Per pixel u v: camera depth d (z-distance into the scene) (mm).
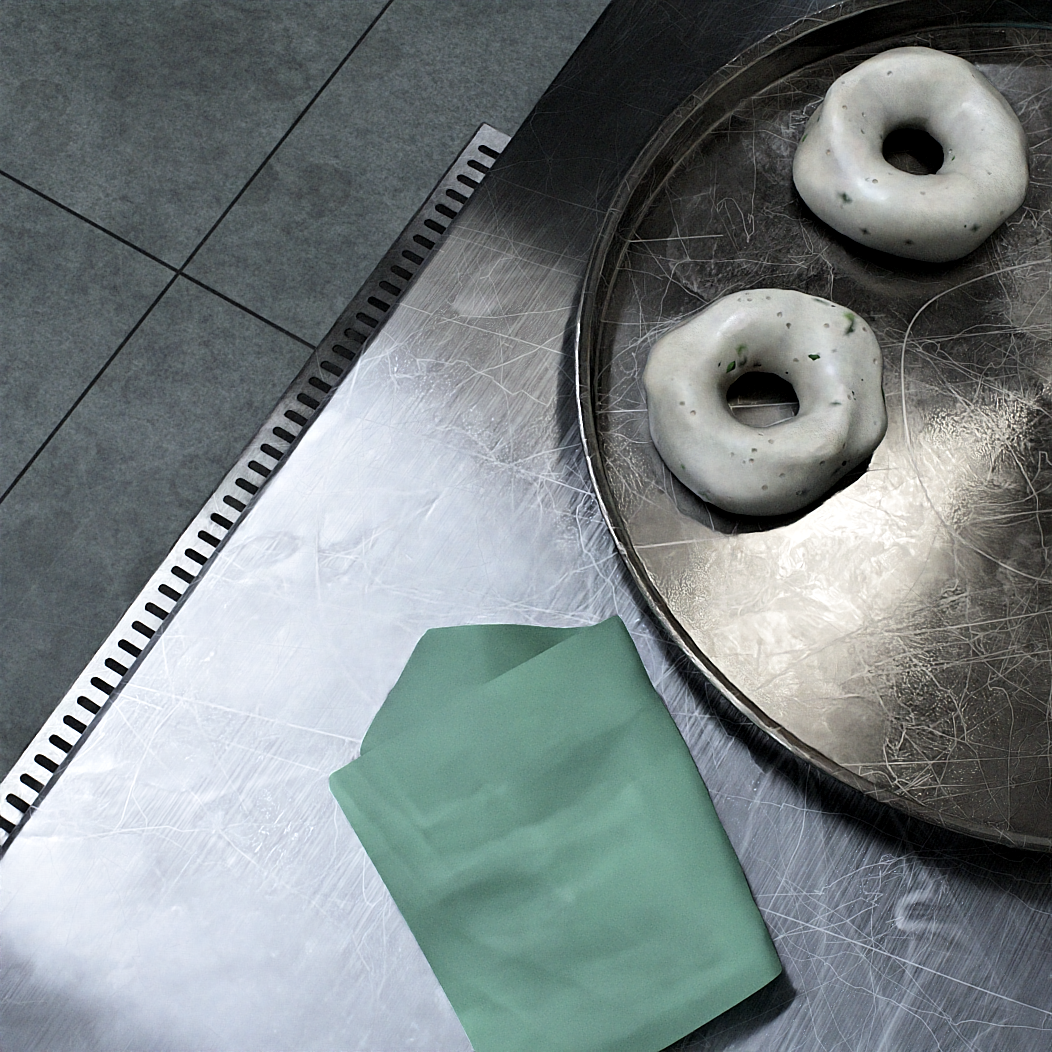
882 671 468
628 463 492
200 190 1527
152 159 1540
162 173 1534
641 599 477
